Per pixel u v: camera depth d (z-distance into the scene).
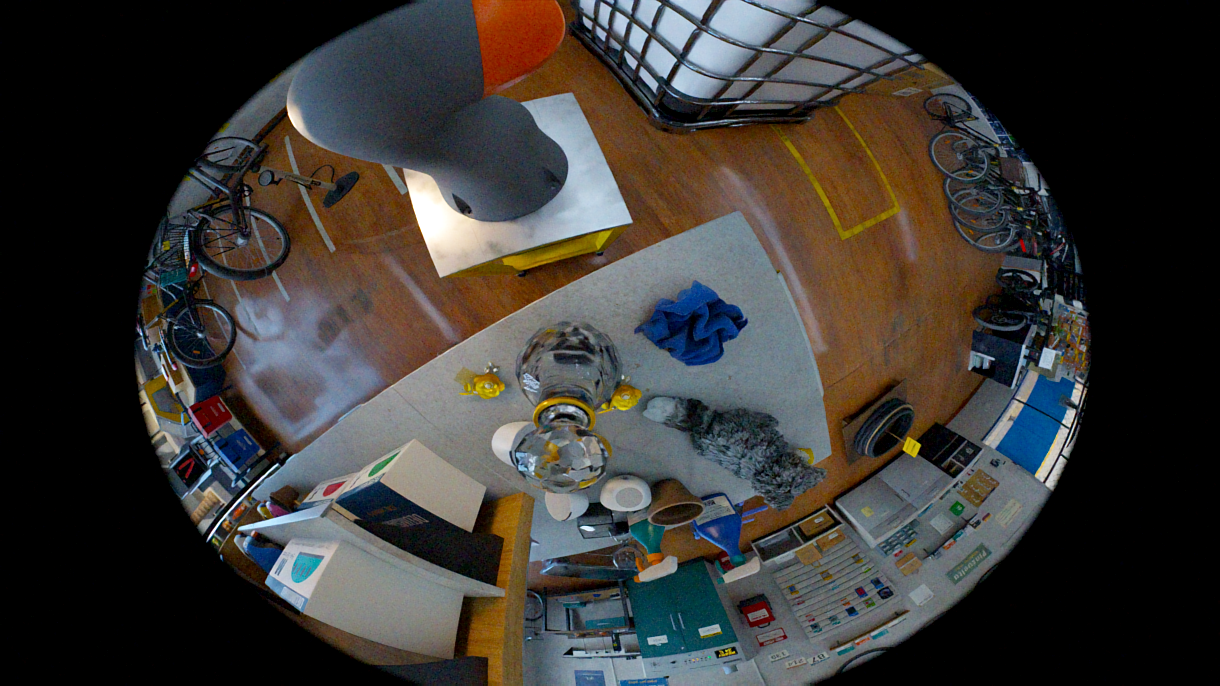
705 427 0.449
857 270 1.350
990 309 1.537
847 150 1.058
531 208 0.438
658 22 0.337
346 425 0.435
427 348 1.266
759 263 0.408
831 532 1.936
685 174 1.099
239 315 0.987
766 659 0.748
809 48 0.262
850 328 1.484
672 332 0.425
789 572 1.866
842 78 0.419
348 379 1.268
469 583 0.238
